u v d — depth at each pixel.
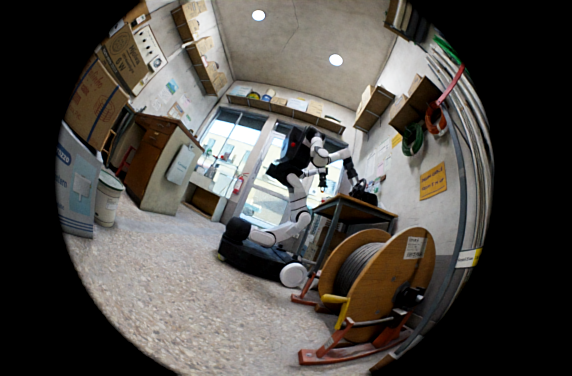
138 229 0.608
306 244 2.284
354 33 1.415
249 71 3.359
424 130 0.757
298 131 1.331
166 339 0.096
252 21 1.797
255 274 0.964
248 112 3.424
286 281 0.902
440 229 0.408
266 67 3.085
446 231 0.344
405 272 0.318
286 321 0.442
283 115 3.296
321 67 2.562
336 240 1.465
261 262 0.941
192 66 2.103
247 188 2.854
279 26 1.840
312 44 2.071
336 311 0.564
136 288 0.212
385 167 1.458
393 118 1.046
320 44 2.001
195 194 2.796
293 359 0.174
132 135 1.279
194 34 1.390
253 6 1.383
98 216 0.286
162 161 1.072
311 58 2.430
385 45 1.271
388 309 0.270
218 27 1.902
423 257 0.319
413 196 0.822
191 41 1.489
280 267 0.970
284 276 0.904
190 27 1.195
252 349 0.209
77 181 0.117
